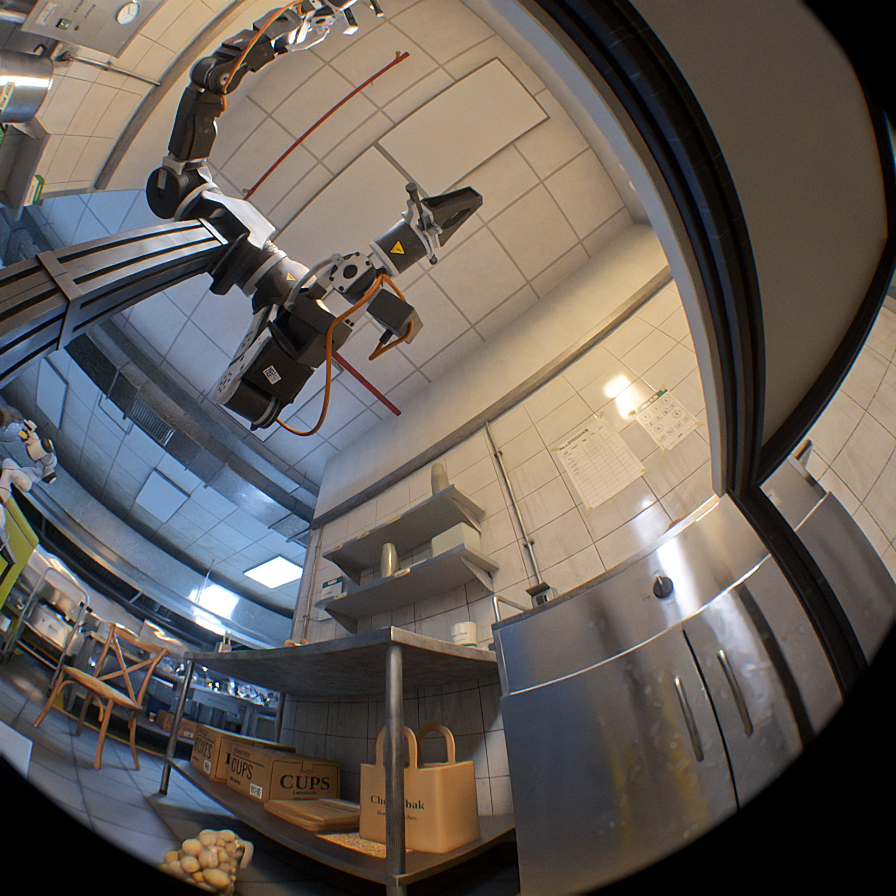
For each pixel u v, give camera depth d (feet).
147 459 11.443
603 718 0.881
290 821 0.904
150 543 13.485
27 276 0.452
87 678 1.941
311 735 3.221
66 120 2.139
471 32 5.083
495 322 8.908
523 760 0.910
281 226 7.580
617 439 4.154
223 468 9.844
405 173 6.908
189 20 2.370
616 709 0.880
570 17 0.275
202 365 9.385
